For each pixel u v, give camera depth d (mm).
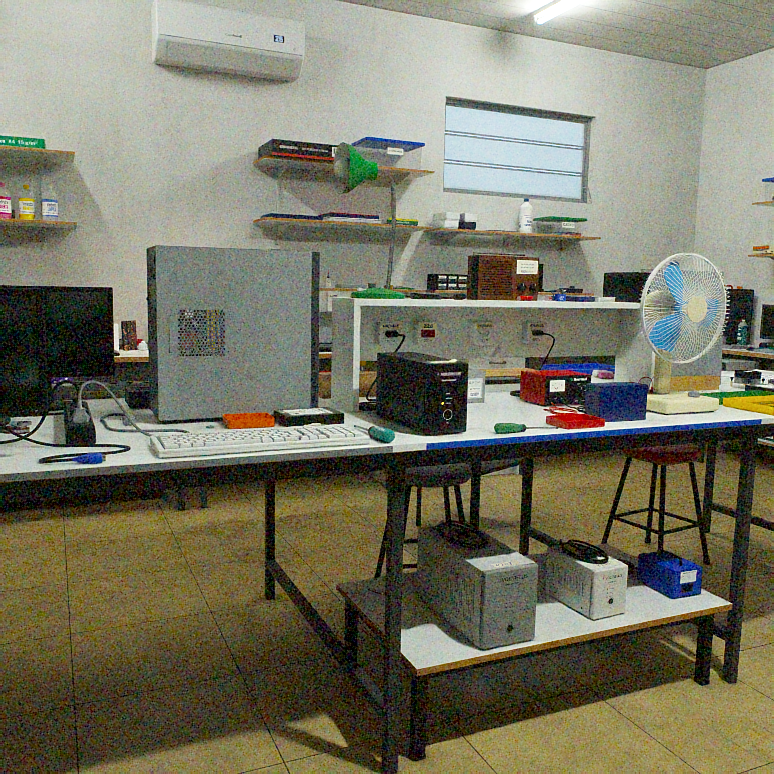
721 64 5514
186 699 2063
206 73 4194
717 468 4931
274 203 4440
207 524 3562
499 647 1849
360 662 2286
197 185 4249
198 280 1757
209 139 4244
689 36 4928
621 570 2026
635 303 2347
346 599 2149
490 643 1831
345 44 4494
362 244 4697
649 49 5209
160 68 4094
